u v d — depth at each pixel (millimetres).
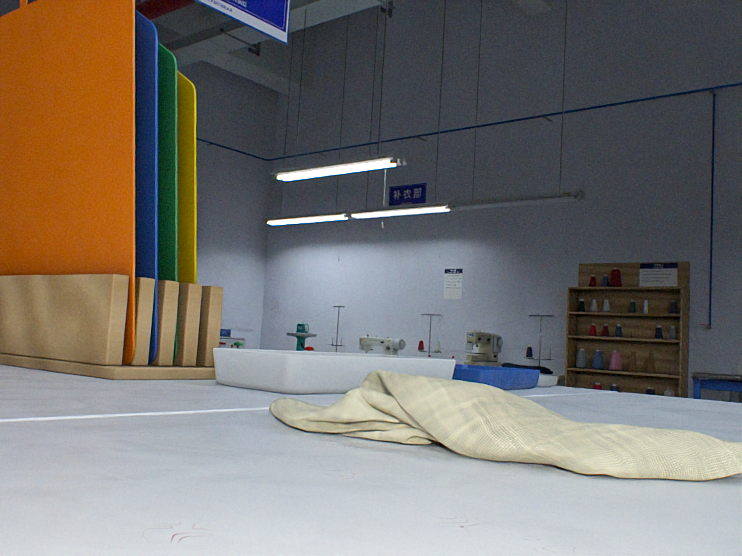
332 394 664
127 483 237
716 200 5708
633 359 5848
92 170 755
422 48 7723
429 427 334
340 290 8093
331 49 8585
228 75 8494
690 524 226
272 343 8687
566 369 6126
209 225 8258
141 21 757
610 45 6398
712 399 5574
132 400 505
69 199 782
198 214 8142
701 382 2982
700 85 5878
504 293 6798
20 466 255
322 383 652
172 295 754
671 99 6012
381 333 7665
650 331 5907
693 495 275
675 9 6070
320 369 648
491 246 6939
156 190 742
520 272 6716
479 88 7215
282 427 405
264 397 591
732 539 210
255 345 8768
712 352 5609
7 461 262
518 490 264
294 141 8818
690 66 5943
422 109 7637
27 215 835
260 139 8866
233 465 281
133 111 714
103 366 691
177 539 178
